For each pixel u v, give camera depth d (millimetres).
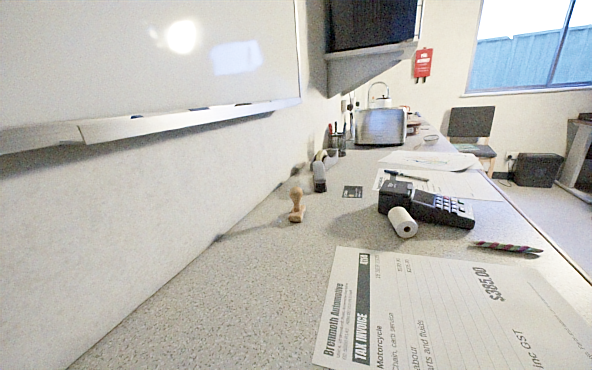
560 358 234
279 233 488
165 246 373
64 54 234
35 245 233
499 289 316
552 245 391
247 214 579
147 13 308
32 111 216
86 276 275
